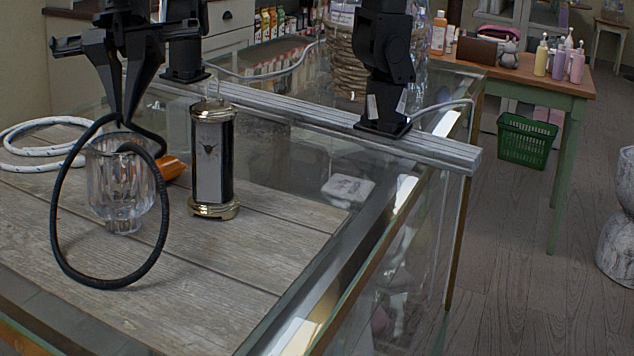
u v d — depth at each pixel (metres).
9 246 0.488
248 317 0.434
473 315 2.182
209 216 0.561
